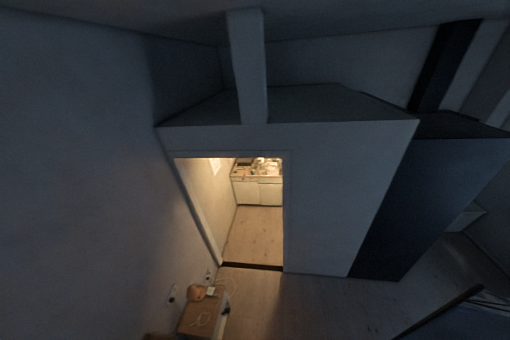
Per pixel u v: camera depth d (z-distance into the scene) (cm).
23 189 64.6
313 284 224.1
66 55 77.3
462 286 210.9
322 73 250.0
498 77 210.1
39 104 68.8
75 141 80.6
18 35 63.4
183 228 167.0
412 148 114.6
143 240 119.6
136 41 113.9
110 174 96.9
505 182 220.0
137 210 114.7
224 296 180.8
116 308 100.3
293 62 246.3
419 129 124.3
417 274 225.5
